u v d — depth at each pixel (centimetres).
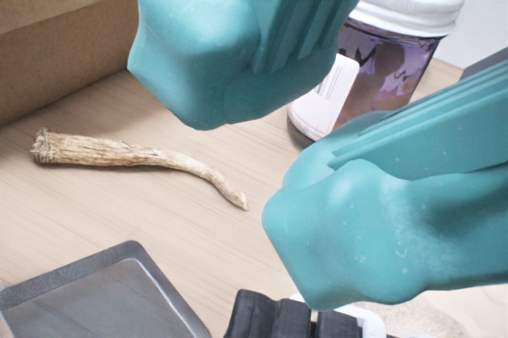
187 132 28.6
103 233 21.8
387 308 21.9
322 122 27.3
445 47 44.3
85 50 28.4
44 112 27.2
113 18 29.2
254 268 22.0
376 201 5.2
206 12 5.5
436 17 23.4
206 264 21.7
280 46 5.9
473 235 5.1
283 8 5.5
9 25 20.6
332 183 5.3
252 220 24.3
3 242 20.4
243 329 15.8
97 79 30.4
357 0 6.9
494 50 42.7
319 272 5.7
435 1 22.7
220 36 5.5
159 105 30.0
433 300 22.7
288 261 5.9
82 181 23.9
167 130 28.3
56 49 26.4
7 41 23.5
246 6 5.6
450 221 5.1
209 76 5.8
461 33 43.2
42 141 23.5
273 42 5.8
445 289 5.6
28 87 25.9
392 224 5.2
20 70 25.0
